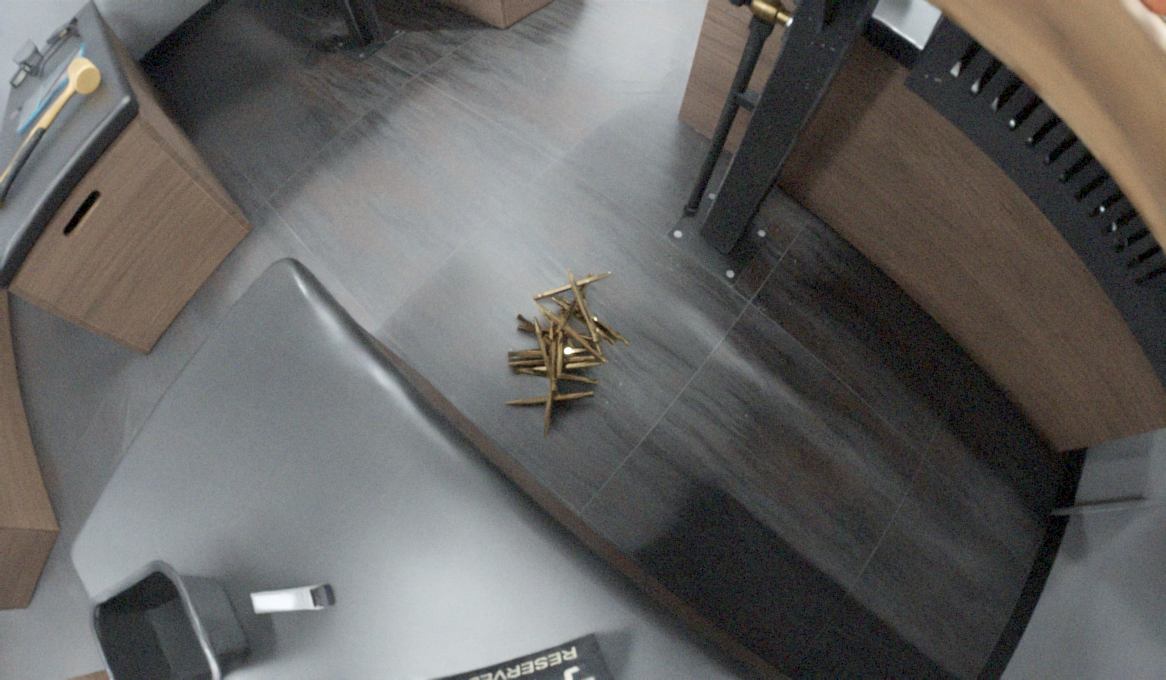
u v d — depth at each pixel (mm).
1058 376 558
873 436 690
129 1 813
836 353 736
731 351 736
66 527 587
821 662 573
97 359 716
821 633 589
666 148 865
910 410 703
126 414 681
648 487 670
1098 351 453
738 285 773
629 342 729
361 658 224
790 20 371
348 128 888
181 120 941
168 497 249
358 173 846
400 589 240
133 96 425
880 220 705
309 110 914
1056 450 646
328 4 1078
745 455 684
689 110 845
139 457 258
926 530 635
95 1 696
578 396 685
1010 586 584
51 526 557
